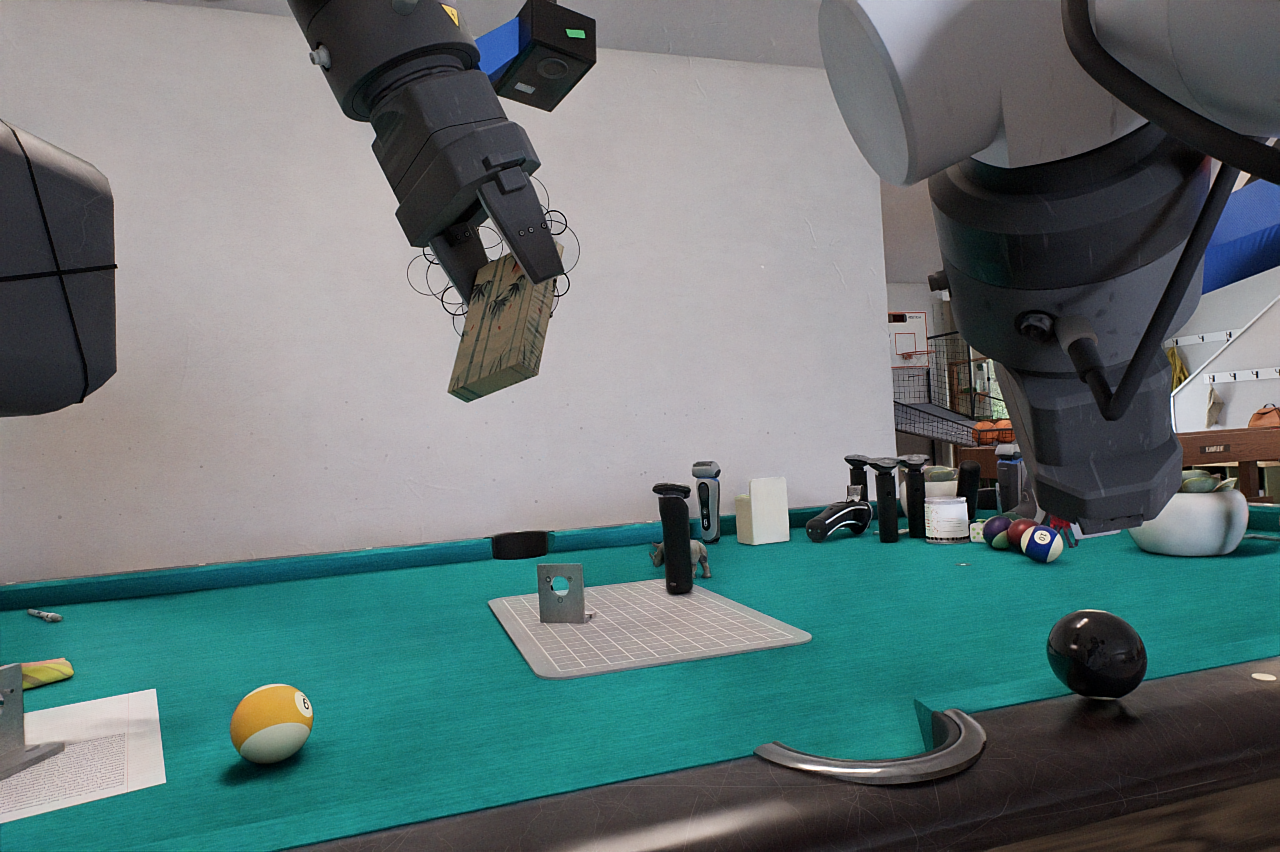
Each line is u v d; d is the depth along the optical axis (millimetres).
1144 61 175
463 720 687
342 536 2569
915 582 1157
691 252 2966
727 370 2997
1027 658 769
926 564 1296
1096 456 339
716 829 398
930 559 1341
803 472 3082
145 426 2411
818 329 3120
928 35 227
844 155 3178
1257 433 4606
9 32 2339
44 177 86
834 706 667
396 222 2648
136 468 2401
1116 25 179
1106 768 459
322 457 2558
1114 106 246
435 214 476
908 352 7757
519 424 2753
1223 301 8507
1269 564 1148
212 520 2458
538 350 458
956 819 421
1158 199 258
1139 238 266
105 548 2371
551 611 1021
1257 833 501
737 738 501
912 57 228
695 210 2976
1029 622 900
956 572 1215
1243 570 1116
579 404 2819
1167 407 321
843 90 276
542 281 463
